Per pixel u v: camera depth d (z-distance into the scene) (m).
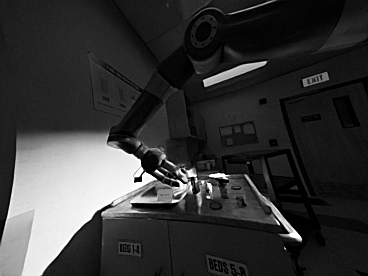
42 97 0.612
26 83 0.584
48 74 0.652
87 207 0.684
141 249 0.564
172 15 1.369
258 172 2.992
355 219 1.996
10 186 0.509
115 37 1.145
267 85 3.057
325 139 2.653
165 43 1.644
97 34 0.973
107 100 0.911
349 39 0.249
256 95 3.121
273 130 2.943
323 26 0.239
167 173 0.501
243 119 3.183
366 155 2.499
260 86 3.107
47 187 0.570
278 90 2.973
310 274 1.279
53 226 0.575
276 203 1.307
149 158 0.427
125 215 0.612
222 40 0.278
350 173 2.536
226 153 3.275
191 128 2.294
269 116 2.991
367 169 2.487
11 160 0.525
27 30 0.641
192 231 0.489
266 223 0.405
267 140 2.969
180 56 0.315
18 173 0.518
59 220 0.591
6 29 0.590
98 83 0.876
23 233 0.515
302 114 2.789
